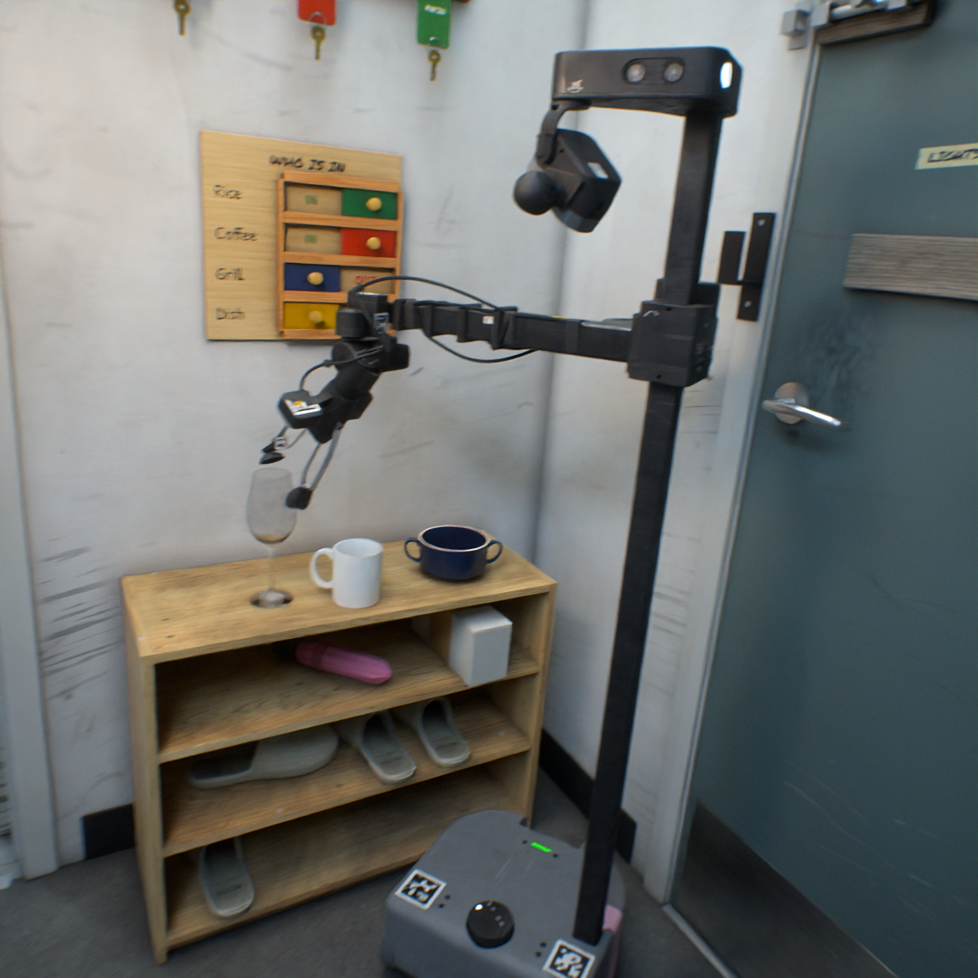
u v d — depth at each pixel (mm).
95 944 1320
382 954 1284
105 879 1449
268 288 1346
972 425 932
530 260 1586
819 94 1077
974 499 936
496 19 1412
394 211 1402
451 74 1401
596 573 1606
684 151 891
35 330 1204
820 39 1047
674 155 1323
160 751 1201
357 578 1302
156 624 1220
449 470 1636
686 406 1344
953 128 925
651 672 1478
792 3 1084
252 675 1418
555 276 1626
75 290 1214
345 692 1388
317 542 1536
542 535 1773
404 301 1160
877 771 1078
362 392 1176
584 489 1620
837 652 1120
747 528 1248
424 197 1441
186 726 1264
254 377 1385
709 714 1354
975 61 898
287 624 1250
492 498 1709
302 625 1250
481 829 1421
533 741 1570
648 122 1372
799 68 1085
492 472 1690
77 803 1452
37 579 1308
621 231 1457
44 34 1106
